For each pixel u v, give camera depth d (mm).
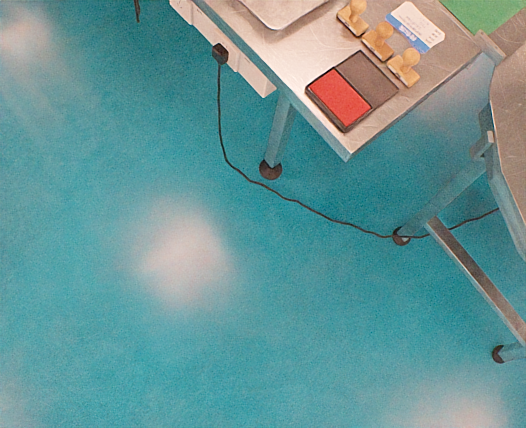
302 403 1656
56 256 1732
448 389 1691
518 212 1008
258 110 1914
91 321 1685
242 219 1804
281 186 1843
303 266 1775
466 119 1963
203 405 1637
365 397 1672
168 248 1764
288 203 1829
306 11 1095
